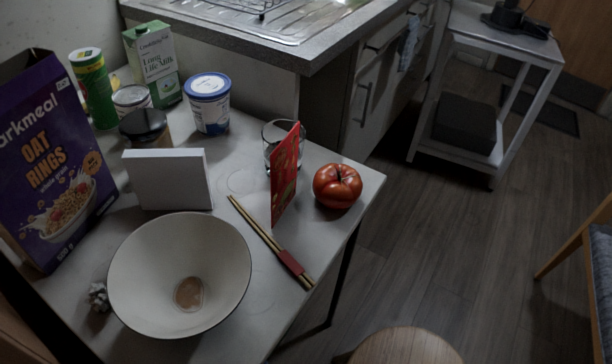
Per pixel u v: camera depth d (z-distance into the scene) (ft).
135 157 1.726
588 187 5.885
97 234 1.880
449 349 2.452
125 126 1.920
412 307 4.218
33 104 1.347
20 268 1.688
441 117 5.620
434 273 4.562
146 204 1.983
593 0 6.485
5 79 1.369
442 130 5.554
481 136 5.341
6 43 2.239
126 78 3.022
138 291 1.514
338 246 1.926
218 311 1.470
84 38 2.774
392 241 4.896
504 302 4.280
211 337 1.543
